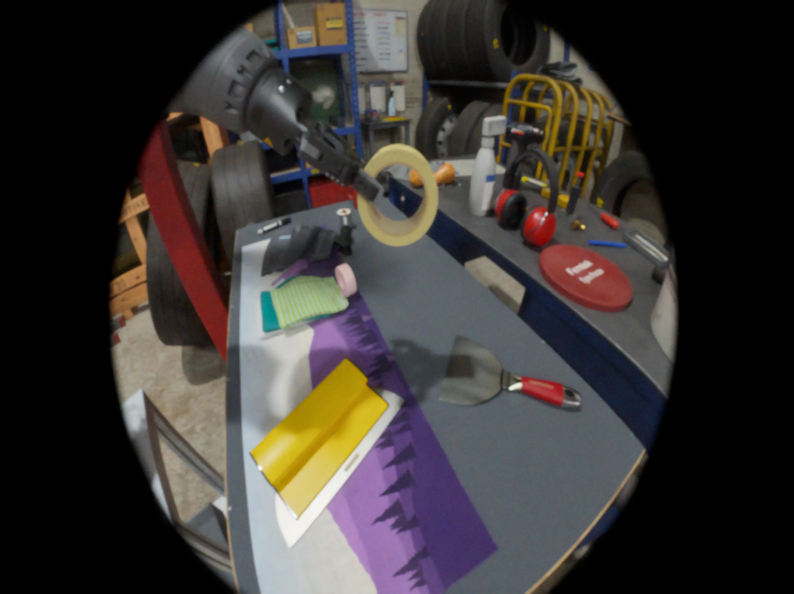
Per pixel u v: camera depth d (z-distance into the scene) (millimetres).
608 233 711
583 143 1900
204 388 1443
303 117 277
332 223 962
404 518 322
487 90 3235
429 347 527
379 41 2730
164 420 640
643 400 444
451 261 753
